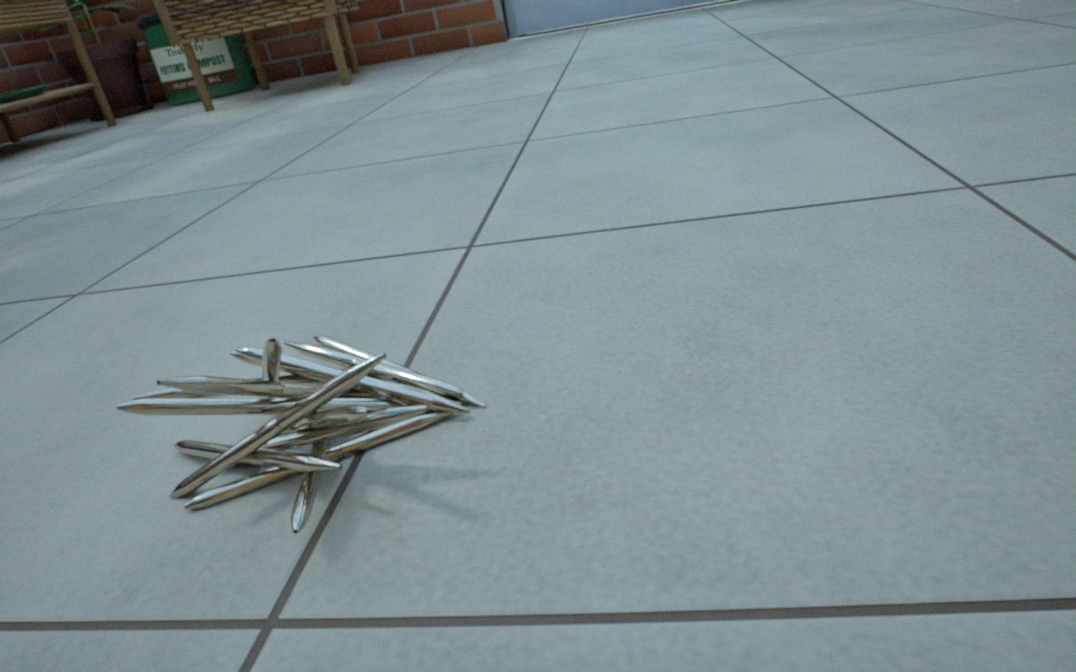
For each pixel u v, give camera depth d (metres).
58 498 0.366
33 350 0.568
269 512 0.326
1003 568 0.232
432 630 0.250
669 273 0.490
